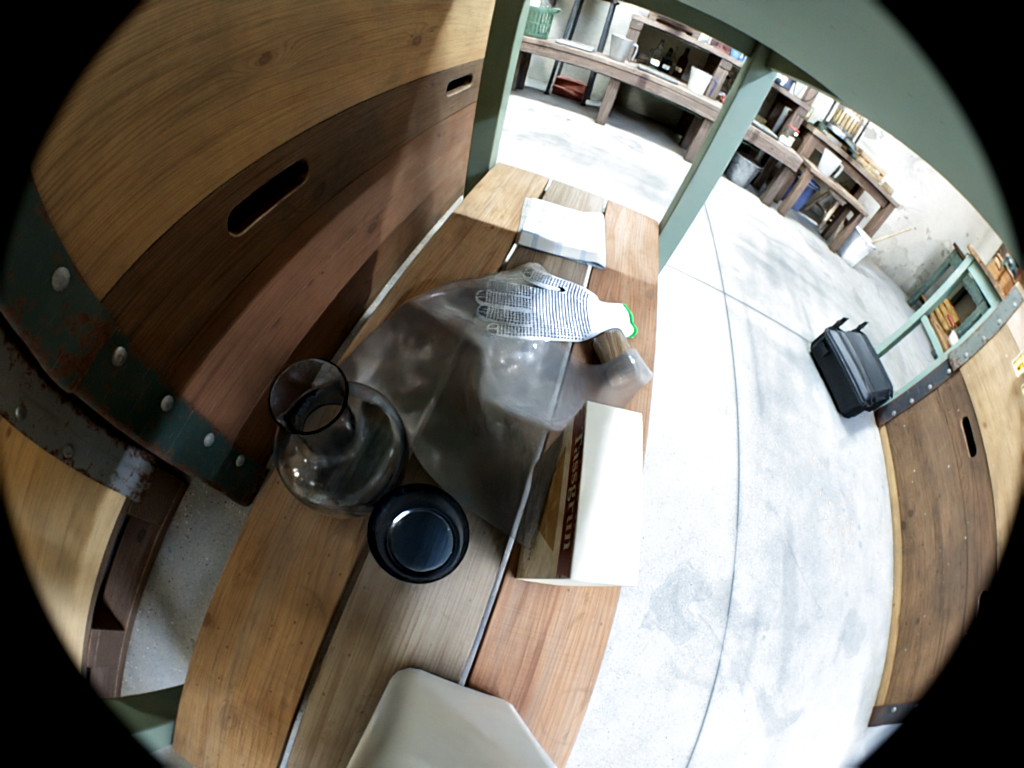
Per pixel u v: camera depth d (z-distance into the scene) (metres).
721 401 0.810
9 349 0.097
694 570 0.576
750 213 1.568
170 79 0.136
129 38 0.067
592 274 0.607
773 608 0.543
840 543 0.646
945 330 1.542
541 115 1.647
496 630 0.303
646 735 0.391
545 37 1.455
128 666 0.233
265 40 0.201
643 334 0.554
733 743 0.368
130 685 0.209
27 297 0.083
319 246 0.489
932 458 0.614
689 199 0.658
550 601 0.328
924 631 0.348
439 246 0.573
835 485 0.743
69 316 0.134
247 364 0.418
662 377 0.810
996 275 0.397
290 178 0.520
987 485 0.335
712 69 1.634
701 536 0.616
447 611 0.305
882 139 1.359
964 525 0.384
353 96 0.385
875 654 0.453
